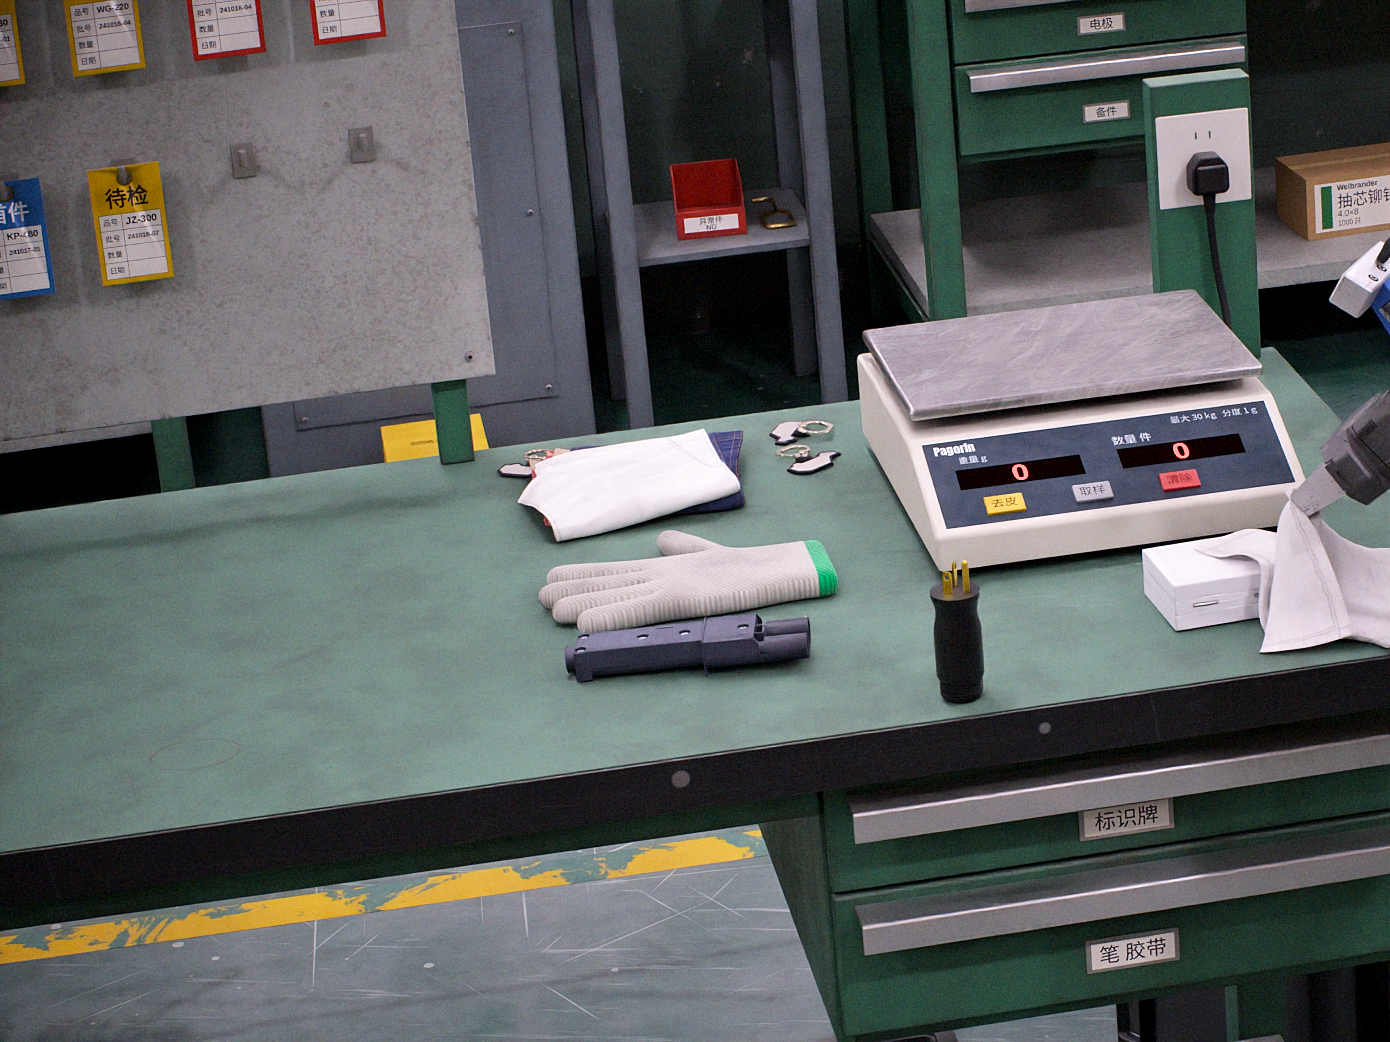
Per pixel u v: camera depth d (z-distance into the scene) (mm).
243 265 3124
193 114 3069
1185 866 2766
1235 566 2787
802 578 2882
